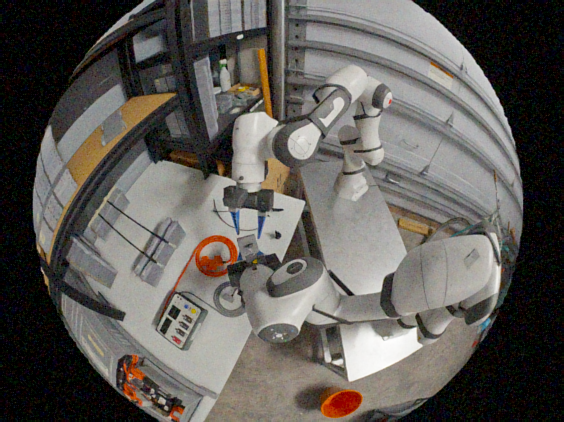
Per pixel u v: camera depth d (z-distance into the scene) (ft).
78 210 1.088
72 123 1.343
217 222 2.717
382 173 5.216
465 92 2.106
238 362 3.447
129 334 1.606
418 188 4.963
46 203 0.681
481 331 2.113
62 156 1.353
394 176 5.031
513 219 2.652
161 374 1.333
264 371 3.332
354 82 1.534
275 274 1.194
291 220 2.737
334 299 1.179
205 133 2.742
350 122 4.473
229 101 3.582
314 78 3.864
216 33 1.948
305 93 4.318
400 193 5.182
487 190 3.364
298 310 1.010
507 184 2.369
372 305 1.048
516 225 2.466
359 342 2.177
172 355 1.615
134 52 1.714
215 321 1.950
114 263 2.246
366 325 2.322
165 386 1.093
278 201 2.920
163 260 2.196
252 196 1.707
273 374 3.286
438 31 1.233
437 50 1.796
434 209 5.181
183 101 2.048
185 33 1.425
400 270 0.833
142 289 2.083
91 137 1.651
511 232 1.784
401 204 5.697
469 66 1.326
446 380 1.570
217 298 2.117
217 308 2.030
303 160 1.419
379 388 2.704
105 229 2.408
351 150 2.919
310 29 2.892
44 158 0.579
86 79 1.149
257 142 1.539
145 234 2.575
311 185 3.811
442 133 3.210
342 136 2.910
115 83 1.884
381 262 2.890
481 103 1.880
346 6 2.063
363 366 1.930
